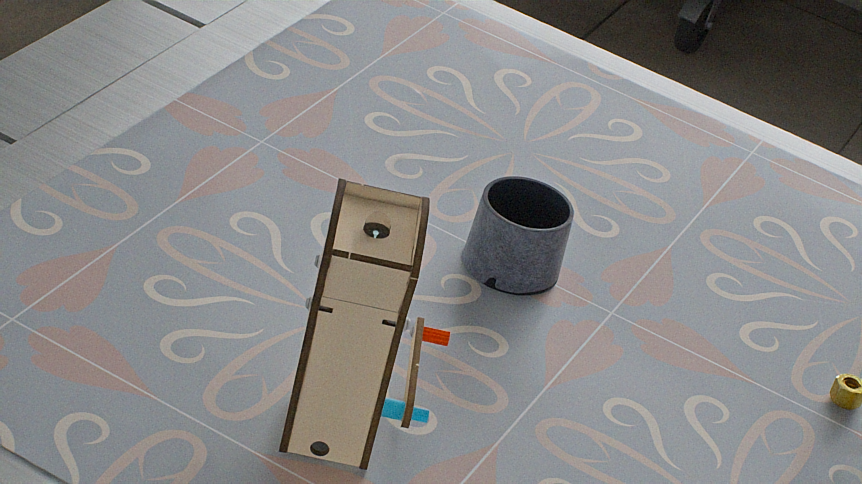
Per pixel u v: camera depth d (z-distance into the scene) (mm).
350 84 983
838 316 903
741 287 906
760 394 840
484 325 839
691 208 954
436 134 960
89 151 885
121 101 925
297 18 1029
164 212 857
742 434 814
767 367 858
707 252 925
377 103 973
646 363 841
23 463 709
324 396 727
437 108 981
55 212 840
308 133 936
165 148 899
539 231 843
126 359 769
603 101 1024
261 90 959
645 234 926
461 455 765
